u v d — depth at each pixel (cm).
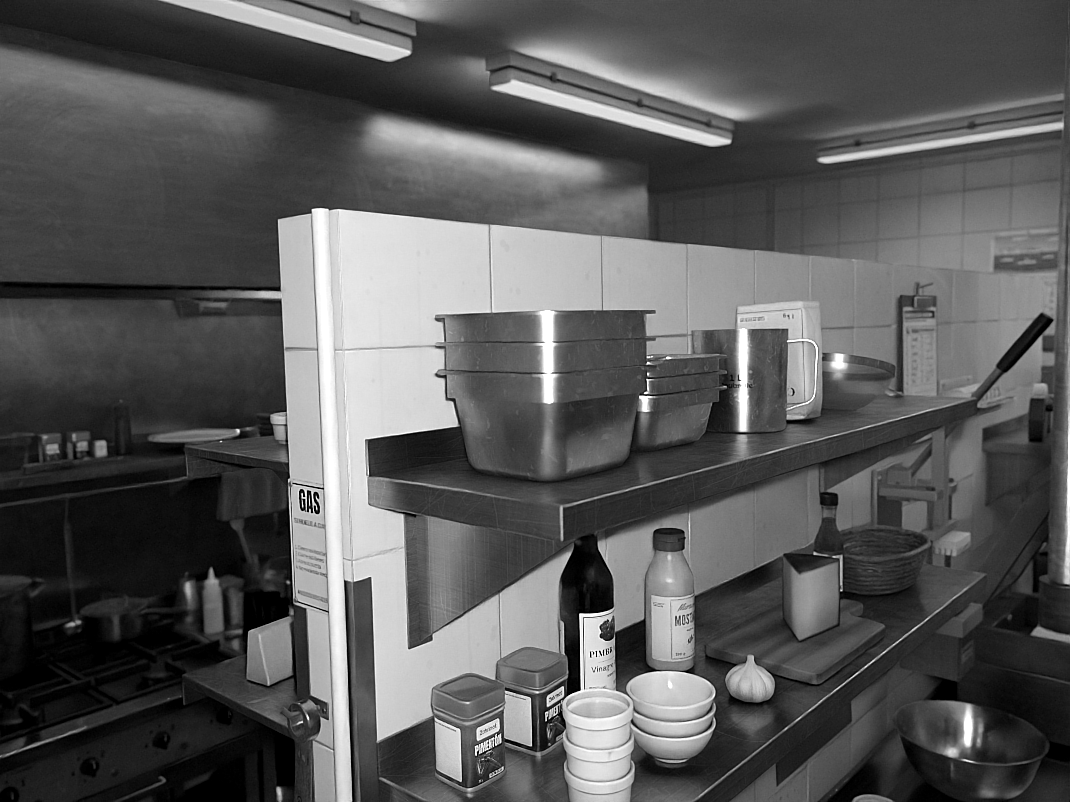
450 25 225.9
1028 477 238.0
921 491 175.9
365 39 211.2
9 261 187.4
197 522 321.9
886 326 184.6
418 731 91.0
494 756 86.1
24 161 188.8
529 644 104.1
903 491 178.2
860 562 139.0
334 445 82.9
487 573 83.4
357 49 216.6
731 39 242.2
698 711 86.6
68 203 195.6
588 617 97.4
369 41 212.1
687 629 111.2
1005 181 408.6
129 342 300.9
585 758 78.5
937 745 191.5
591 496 72.2
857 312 172.6
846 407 137.7
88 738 226.0
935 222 429.8
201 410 321.2
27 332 277.5
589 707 83.7
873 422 118.5
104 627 273.0
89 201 198.8
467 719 83.3
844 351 168.8
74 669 277.1
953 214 424.2
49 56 191.7
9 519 276.1
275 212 233.6
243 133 225.8
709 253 130.6
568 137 364.3
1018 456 239.2
